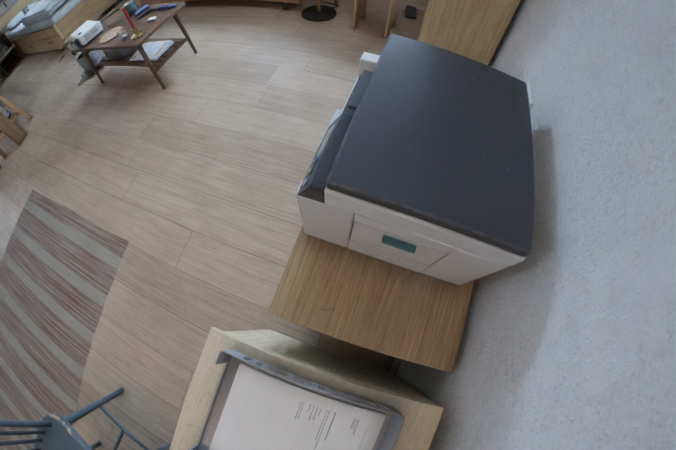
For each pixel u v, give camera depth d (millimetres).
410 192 361
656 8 137
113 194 1282
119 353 1009
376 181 366
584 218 302
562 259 332
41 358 948
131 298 1100
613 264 227
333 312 567
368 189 362
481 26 759
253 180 1302
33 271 1111
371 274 594
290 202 1263
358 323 560
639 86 200
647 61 178
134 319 1068
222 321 1083
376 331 554
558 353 274
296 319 561
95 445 794
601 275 243
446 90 431
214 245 1192
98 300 1083
